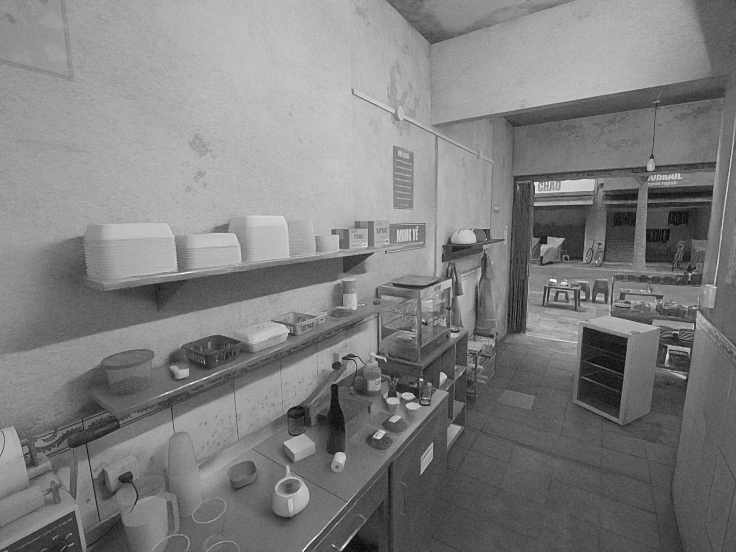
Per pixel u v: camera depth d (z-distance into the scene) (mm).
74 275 939
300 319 1708
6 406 855
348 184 1943
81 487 1000
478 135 3754
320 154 1738
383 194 2252
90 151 963
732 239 1596
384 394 1934
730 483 1362
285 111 1532
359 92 1937
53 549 702
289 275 1626
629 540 1939
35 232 879
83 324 980
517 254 5459
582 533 1995
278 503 1125
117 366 921
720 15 1771
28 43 837
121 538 1060
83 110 941
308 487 1272
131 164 1051
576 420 3145
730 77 1788
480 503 2235
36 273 887
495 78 2437
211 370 1122
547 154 4877
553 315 6639
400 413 1762
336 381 1976
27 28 832
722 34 1778
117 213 1030
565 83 2207
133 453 1114
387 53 2169
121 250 878
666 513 2112
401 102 2353
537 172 4981
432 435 1816
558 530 2021
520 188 5298
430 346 2275
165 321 1171
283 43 1493
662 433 2917
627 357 2945
